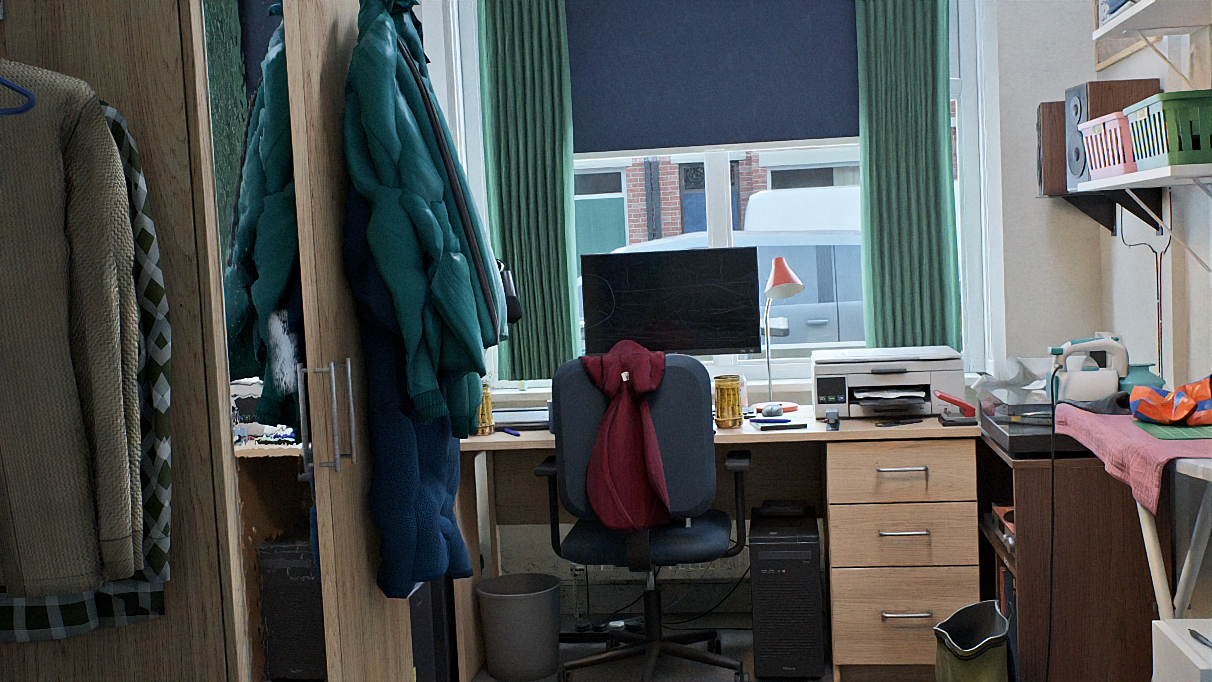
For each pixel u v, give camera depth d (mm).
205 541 1742
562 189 4215
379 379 2285
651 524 3404
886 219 4075
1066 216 3643
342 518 2185
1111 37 2864
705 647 4031
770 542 3638
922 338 4104
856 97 4168
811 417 3812
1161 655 2111
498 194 4240
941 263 4070
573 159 4222
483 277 2241
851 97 4170
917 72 4033
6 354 1575
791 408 3964
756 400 4349
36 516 1590
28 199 1567
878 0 4027
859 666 3621
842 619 3568
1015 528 3063
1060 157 3420
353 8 2349
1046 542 3053
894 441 3511
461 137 4389
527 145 4220
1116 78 3399
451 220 2226
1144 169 2473
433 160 2213
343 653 2164
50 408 1575
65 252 1569
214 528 1739
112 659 1773
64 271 1576
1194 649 2001
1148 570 3027
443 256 2197
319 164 2141
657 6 4231
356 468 2266
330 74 2212
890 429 3502
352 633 2212
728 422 3657
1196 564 2452
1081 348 2898
